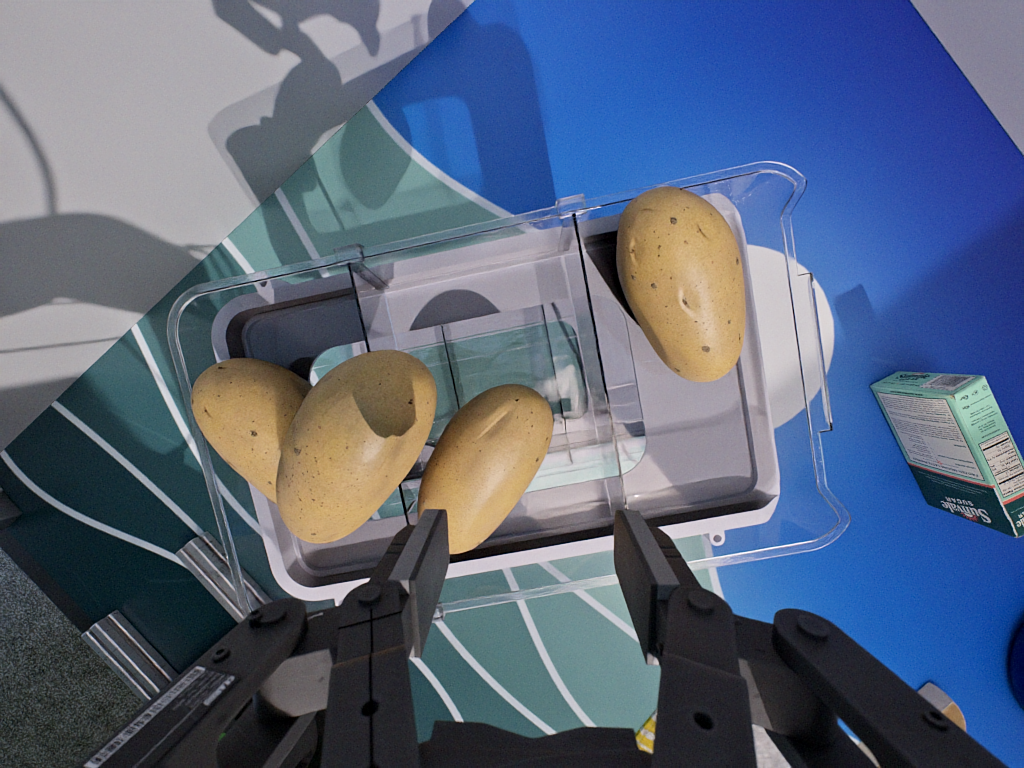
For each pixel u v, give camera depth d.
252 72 0.354
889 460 0.493
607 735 0.059
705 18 0.454
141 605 0.544
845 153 0.462
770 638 0.079
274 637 0.076
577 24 0.459
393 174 0.481
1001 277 0.469
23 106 0.268
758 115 0.461
